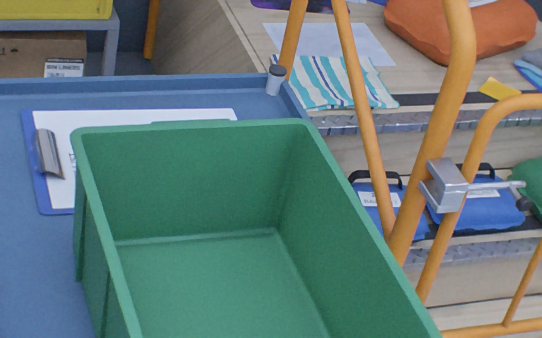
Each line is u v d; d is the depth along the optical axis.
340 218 1.139
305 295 1.221
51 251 1.206
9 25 2.564
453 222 1.718
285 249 1.279
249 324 1.165
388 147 2.380
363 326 1.095
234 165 1.223
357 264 1.104
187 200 1.231
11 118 1.400
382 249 1.058
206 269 1.225
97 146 1.138
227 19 2.575
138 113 1.460
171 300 1.172
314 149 1.197
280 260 1.264
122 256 1.215
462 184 1.608
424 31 2.562
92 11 2.635
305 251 1.228
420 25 2.570
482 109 2.438
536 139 2.538
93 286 1.092
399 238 1.759
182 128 1.164
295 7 2.127
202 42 2.774
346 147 2.335
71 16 2.619
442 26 2.531
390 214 1.812
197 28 2.809
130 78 1.492
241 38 2.502
